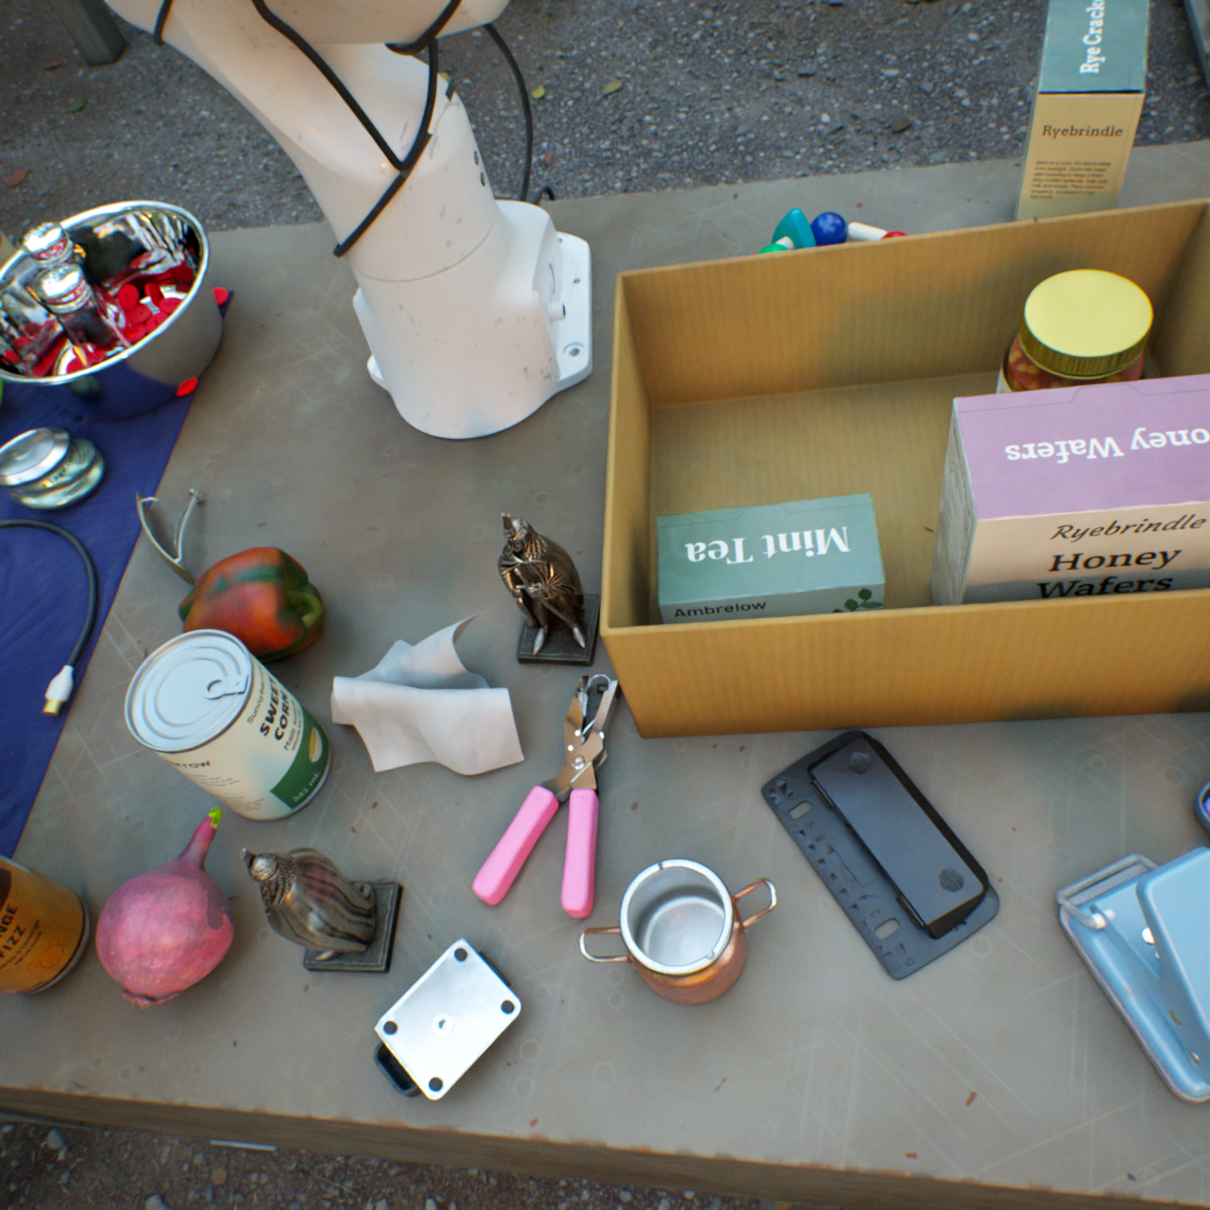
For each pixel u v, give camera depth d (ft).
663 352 2.401
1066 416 1.647
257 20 1.821
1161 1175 1.598
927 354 2.381
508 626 2.328
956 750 1.997
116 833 2.241
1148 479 1.564
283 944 2.045
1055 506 1.570
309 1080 1.903
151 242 3.045
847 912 1.871
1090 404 1.650
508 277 2.417
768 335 2.346
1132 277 2.178
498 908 2.003
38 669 2.507
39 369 2.981
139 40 10.520
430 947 1.988
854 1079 1.742
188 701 1.943
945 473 1.848
